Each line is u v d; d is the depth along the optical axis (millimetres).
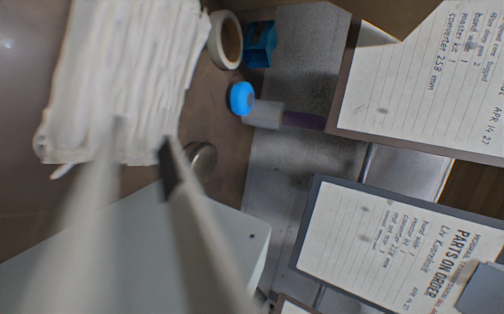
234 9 286
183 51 162
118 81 118
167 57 148
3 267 107
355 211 249
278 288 645
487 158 180
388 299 241
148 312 97
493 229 183
